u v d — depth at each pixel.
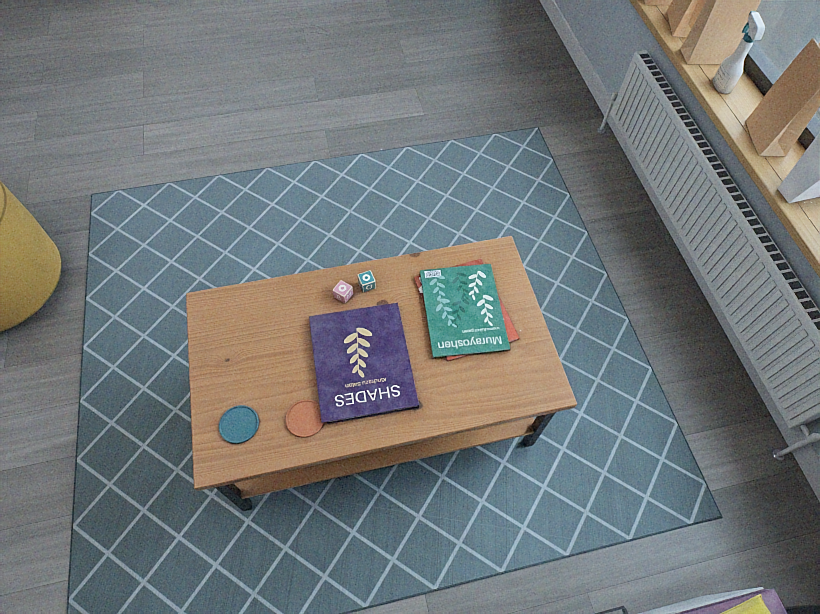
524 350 1.544
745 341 1.876
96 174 2.392
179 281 2.135
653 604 1.642
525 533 1.723
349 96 2.663
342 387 1.458
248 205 2.321
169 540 1.690
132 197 2.328
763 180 1.719
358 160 2.457
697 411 1.935
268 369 1.499
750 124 1.818
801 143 1.799
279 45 2.833
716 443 1.881
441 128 2.573
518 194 2.383
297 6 2.993
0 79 2.665
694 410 1.936
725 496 1.797
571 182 2.431
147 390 1.920
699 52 1.944
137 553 1.671
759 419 1.926
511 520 1.741
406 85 2.709
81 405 1.889
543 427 1.696
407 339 1.552
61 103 2.596
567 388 1.492
